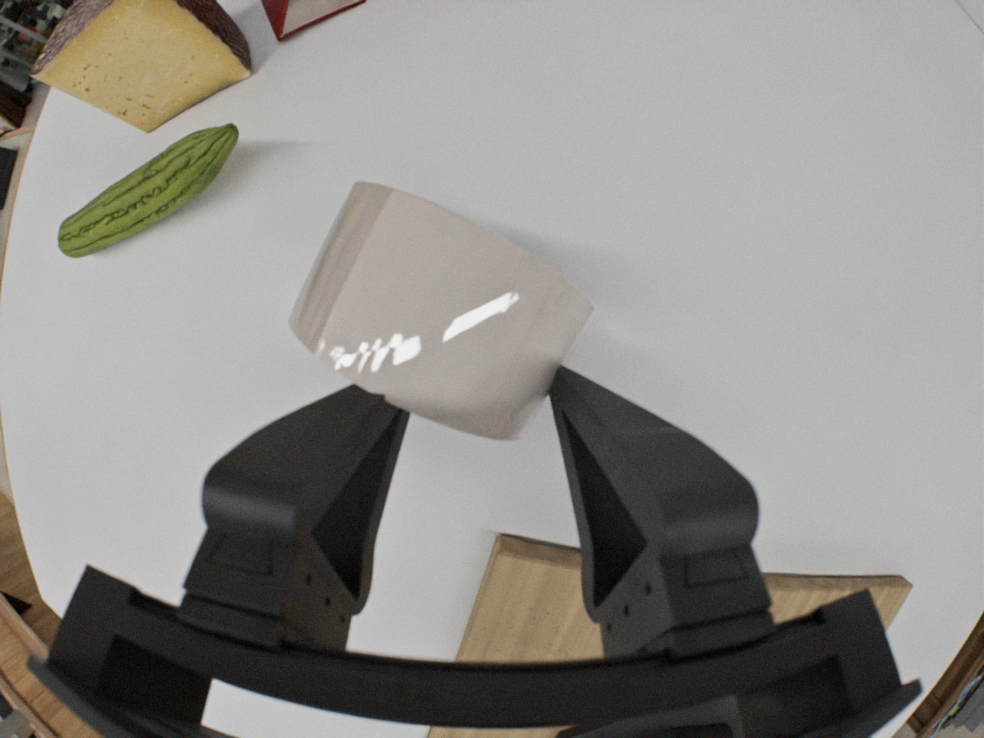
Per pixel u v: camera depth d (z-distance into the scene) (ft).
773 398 0.596
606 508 0.307
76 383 0.669
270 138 0.581
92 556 0.742
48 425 0.695
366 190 0.321
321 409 0.271
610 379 0.607
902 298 0.552
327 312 0.319
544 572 0.590
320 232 0.599
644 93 0.544
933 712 1.261
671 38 0.523
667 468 0.211
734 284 0.577
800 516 0.620
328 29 0.549
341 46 0.554
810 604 0.583
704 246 0.572
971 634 1.348
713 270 0.576
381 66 0.558
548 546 0.639
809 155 0.534
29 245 0.634
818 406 0.593
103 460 0.688
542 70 0.548
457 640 0.684
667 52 0.528
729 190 0.557
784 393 0.594
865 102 0.499
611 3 0.519
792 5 0.479
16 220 0.628
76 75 0.318
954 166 0.485
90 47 0.287
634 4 0.516
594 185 0.571
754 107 0.531
